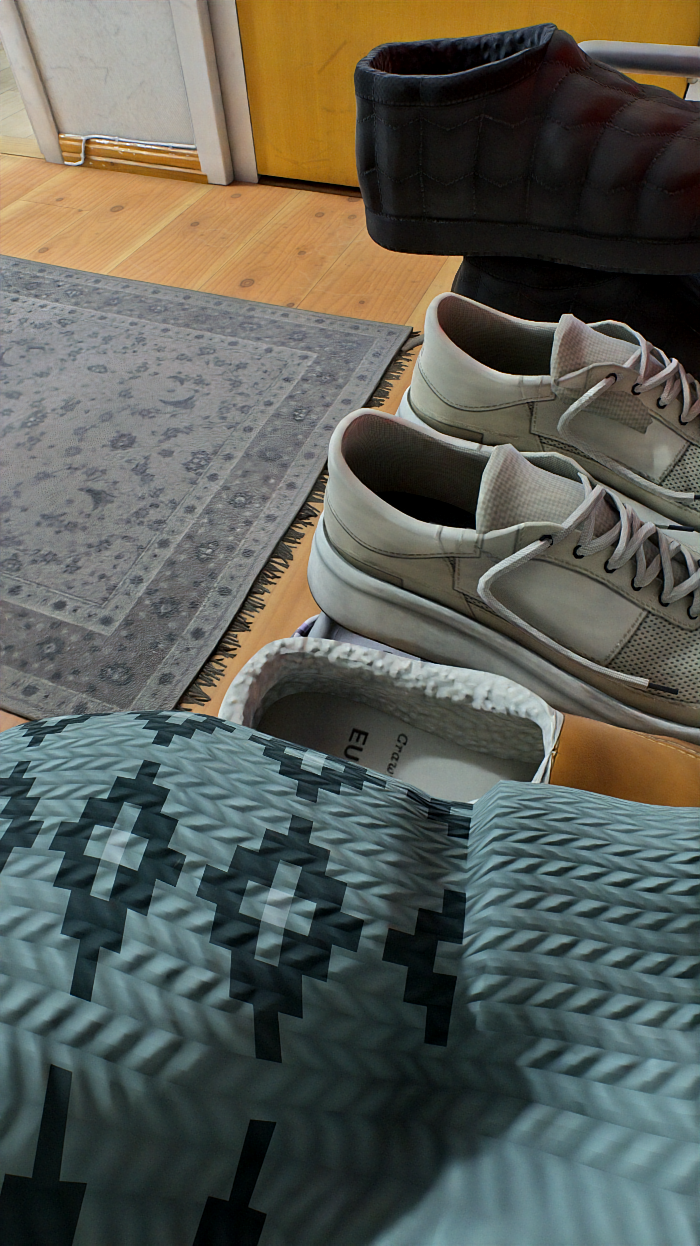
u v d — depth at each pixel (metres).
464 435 0.362
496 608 0.272
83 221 1.350
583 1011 0.094
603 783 0.217
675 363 0.324
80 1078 0.087
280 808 0.101
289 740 0.290
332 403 0.949
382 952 0.092
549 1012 0.094
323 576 0.327
